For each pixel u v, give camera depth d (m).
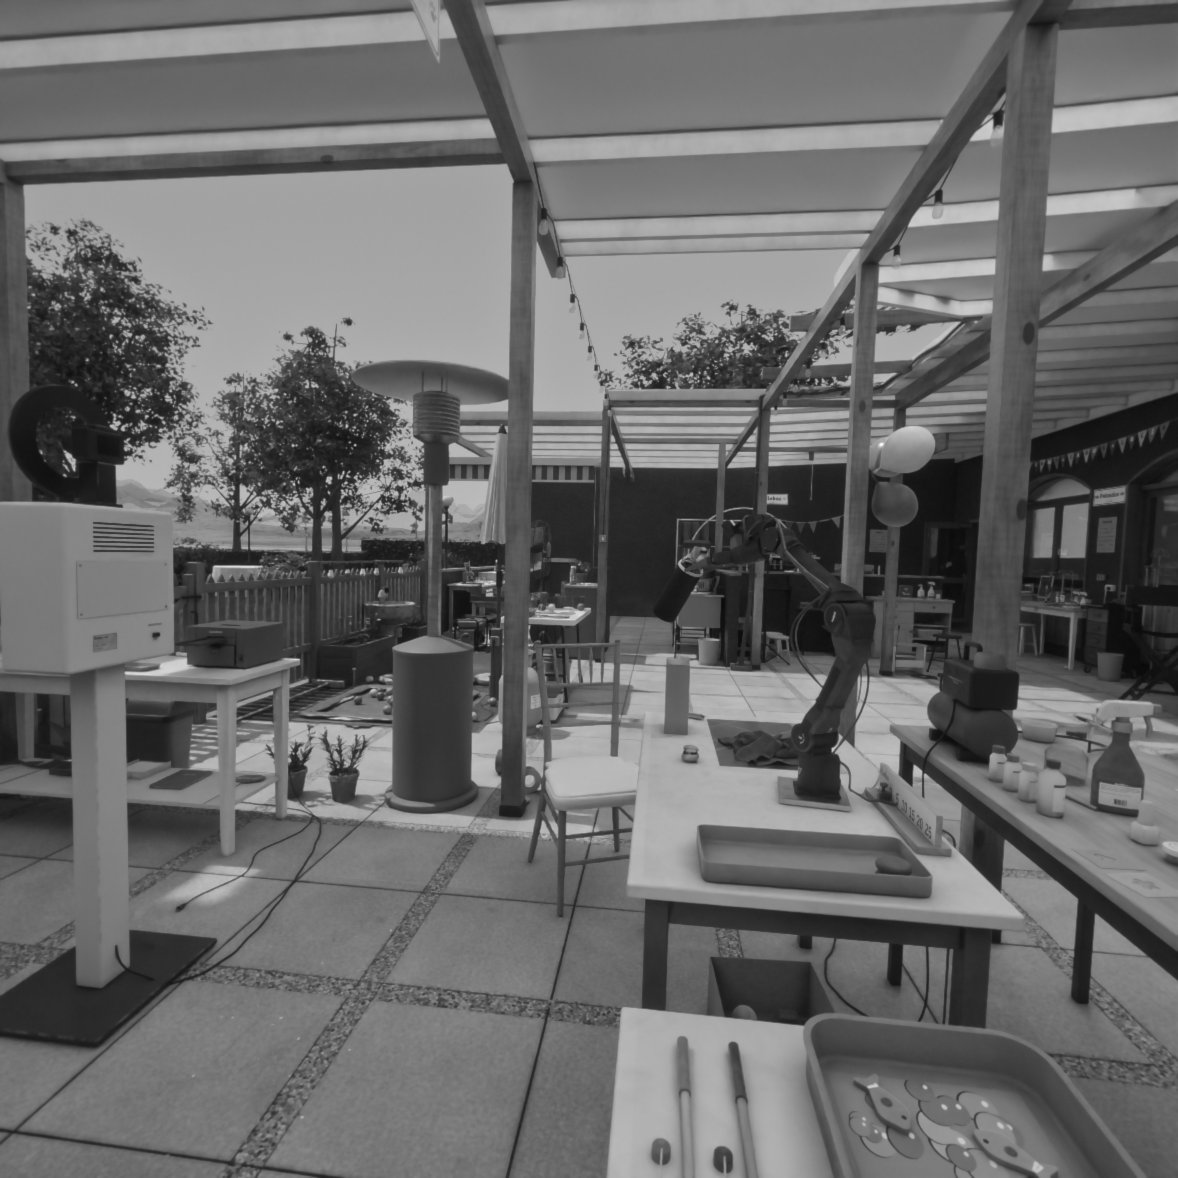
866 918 1.029
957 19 2.240
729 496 13.113
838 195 3.336
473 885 2.433
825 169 3.118
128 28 2.374
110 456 1.754
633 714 5.130
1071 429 9.071
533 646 7.887
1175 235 3.231
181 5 2.267
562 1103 1.479
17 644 1.605
